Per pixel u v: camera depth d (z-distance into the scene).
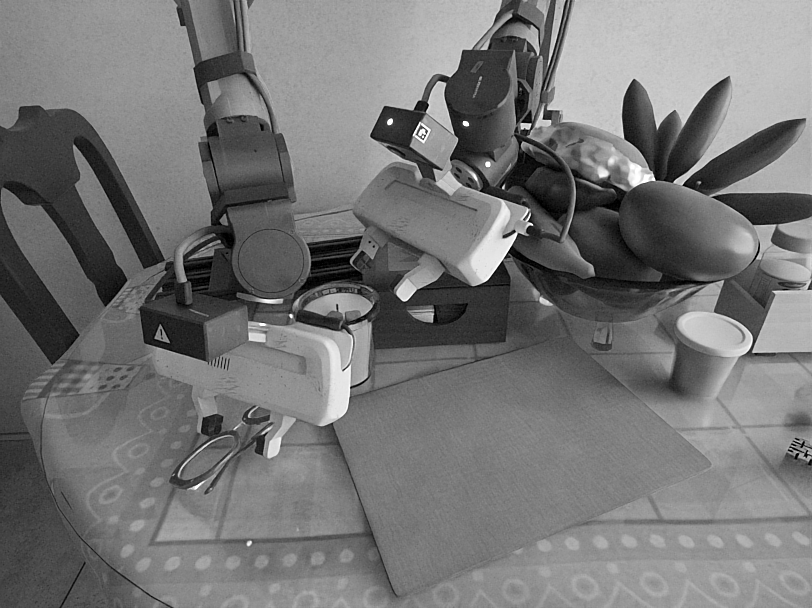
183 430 0.506
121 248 1.112
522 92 0.503
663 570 0.373
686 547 0.388
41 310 0.602
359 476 0.441
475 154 0.482
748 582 0.364
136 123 0.973
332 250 0.813
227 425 0.510
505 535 0.390
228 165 0.412
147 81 0.934
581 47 0.920
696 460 0.445
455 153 0.491
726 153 0.544
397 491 0.427
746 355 0.580
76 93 0.943
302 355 0.428
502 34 0.521
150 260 0.969
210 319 0.368
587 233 0.494
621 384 0.531
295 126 0.982
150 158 1.009
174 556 0.391
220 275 0.714
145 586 0.372
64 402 0.543
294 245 0.384
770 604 0.351
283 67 0.927
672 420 0.499
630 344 0.604
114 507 0.429
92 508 0.431
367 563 0.384
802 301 0.528
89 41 0.898
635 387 0.540
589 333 0.625
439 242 0.447
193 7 0.442
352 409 0.511
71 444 0.492
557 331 0.631
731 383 0.541
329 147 1.005
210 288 0.684
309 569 0.381
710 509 0.415
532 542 0.387
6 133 0.628
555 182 0.536
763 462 0.453
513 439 0.472
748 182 1.063
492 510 0.409
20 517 1.301
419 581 0.362
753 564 0.375
